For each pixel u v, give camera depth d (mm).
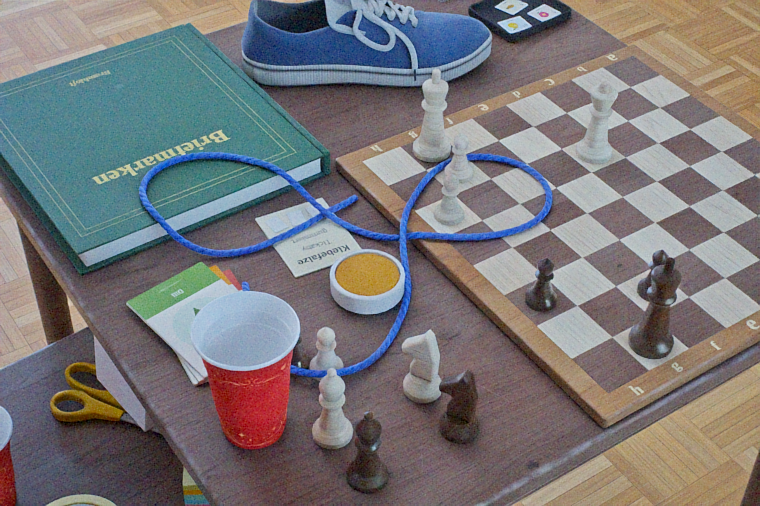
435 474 924
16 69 2570
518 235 1112
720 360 1011
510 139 1222
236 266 1094
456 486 916
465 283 1065
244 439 927
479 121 1244
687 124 1249
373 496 908
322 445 940
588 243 1106
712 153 1212
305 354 1002
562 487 1783
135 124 1206
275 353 934
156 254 1103
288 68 1290
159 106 1229
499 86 1317
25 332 1995
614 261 1089
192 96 1244
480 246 1100
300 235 1124
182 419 959
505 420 966
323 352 981
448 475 924
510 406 977
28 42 2650
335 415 927
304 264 1094
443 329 1040
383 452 939
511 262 1085
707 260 1092
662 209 1145
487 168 1186
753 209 1148
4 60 2595
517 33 1378
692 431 1868
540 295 1034
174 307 1037
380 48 1277
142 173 1148
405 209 1126
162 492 1205
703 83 2587
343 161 1190
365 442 881
